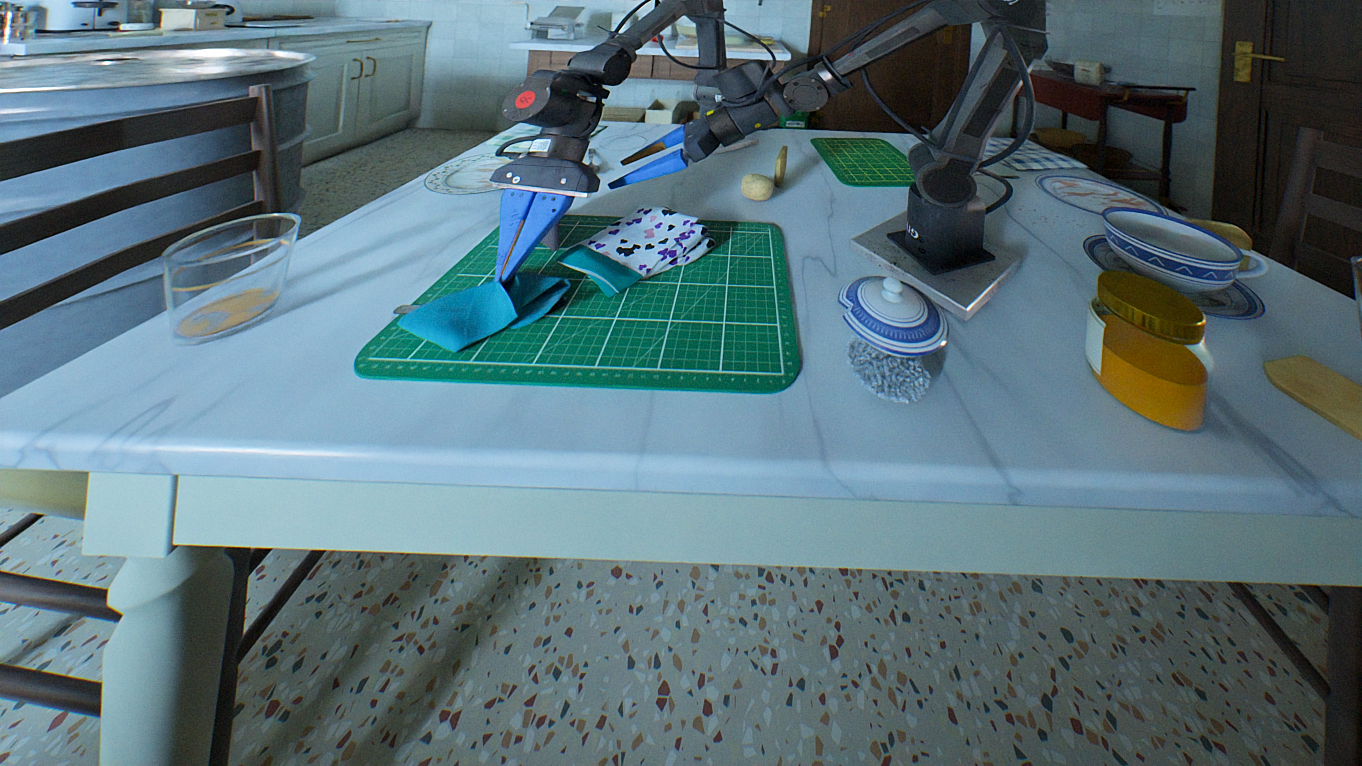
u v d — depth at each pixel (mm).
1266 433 298
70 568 604
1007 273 453
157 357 321
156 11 1802
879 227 533
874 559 306
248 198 1064
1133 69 2175
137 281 894
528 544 305
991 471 267
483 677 524
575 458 264
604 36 2338
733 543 306
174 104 922
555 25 2011
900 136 956
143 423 273
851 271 461
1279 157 1363
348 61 2076
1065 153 2055
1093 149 2108
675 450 270
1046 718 511
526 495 305
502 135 822
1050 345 370
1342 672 425
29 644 534
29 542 630
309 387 302
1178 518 308
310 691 508
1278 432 300
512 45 1876
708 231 525
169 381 302
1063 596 619
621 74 530
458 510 305
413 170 1971
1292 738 505
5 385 800
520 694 512
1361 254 1198
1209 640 582
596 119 483
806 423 291
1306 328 404
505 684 519
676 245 466
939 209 462
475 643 551
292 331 350
